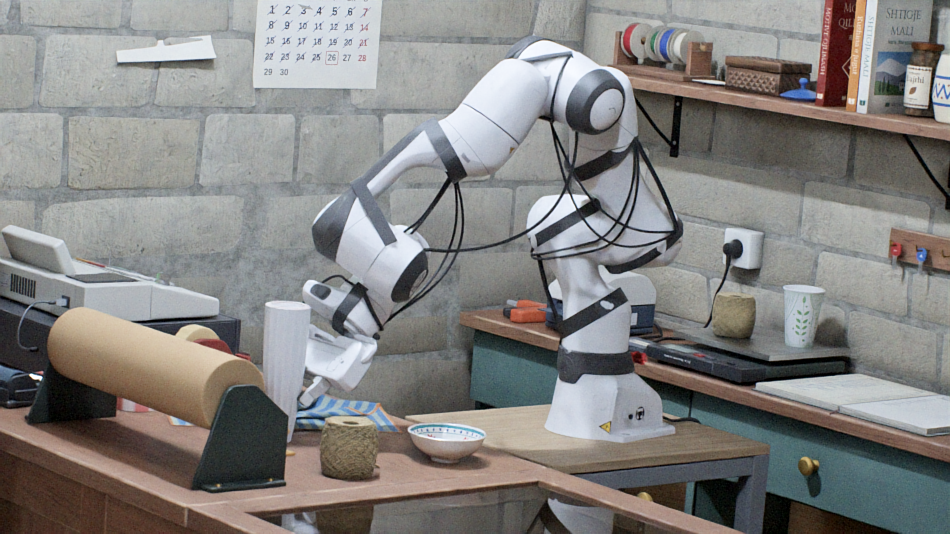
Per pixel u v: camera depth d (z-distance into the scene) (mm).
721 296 5256
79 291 4513
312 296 4231
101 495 3954
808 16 5324
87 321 4128
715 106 5530
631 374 4528
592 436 4484
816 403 4929
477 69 5654
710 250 5554
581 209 4460
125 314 4558
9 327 4593
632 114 4346
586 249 4465
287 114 5370
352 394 5586
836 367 5238
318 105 5414
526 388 5554
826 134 5296
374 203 4164
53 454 4022
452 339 5732
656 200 4457
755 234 5419
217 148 5277
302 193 5425
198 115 5239
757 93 5240
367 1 5447
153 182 5196
